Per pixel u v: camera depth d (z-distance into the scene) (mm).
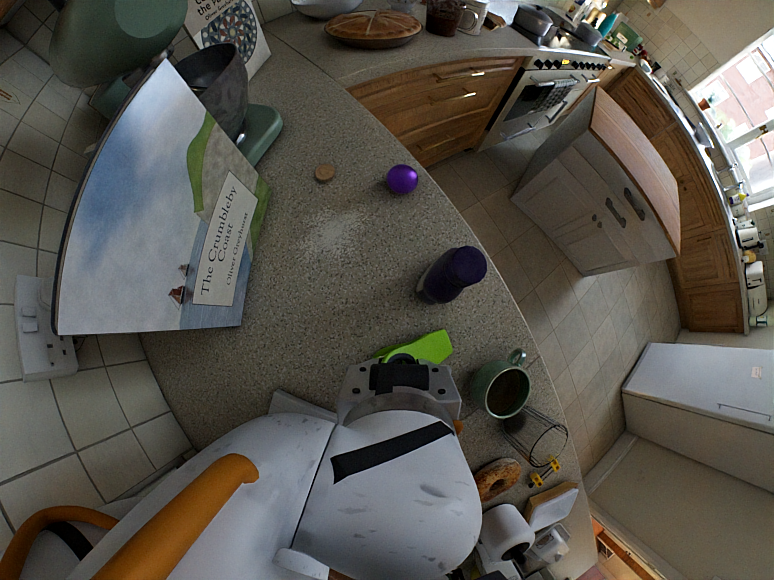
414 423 111
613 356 1198
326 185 337
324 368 314
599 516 659
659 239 543
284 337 317
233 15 193
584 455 1122
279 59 374
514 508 263
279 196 336
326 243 329
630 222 654
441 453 91
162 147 113
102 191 73
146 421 229
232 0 162
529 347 317
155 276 145
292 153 343
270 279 324
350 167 340
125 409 200
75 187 192
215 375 311
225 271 261
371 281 325
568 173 786
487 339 318
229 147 201
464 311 322
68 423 89
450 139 883
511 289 1240
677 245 474
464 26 367
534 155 1305
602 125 514
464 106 730
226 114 206
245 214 279
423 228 331
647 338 1207
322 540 51
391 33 317
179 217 162
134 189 101
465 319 321
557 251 1264
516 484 293
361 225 331
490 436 304
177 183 146
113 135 64
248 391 309
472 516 58
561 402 1175
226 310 275
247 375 312
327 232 330
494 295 324
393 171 299
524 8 335
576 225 996
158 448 217
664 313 1227
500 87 662
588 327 1220
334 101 354
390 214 333
